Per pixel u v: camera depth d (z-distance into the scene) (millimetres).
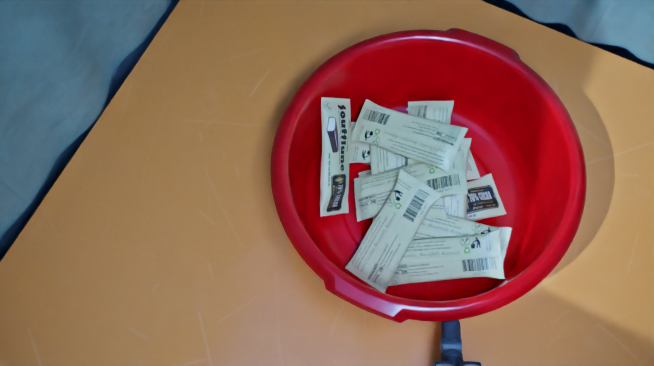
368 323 1014
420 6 1192
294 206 932
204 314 1020
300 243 910
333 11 1191
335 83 1020
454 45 1012
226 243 1056
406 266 1004
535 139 1030
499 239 986
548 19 1170
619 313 1016
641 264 1039
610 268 1038
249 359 998
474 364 856
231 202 1077
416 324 1013
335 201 1040
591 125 1116
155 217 1070
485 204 1042
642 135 1109
